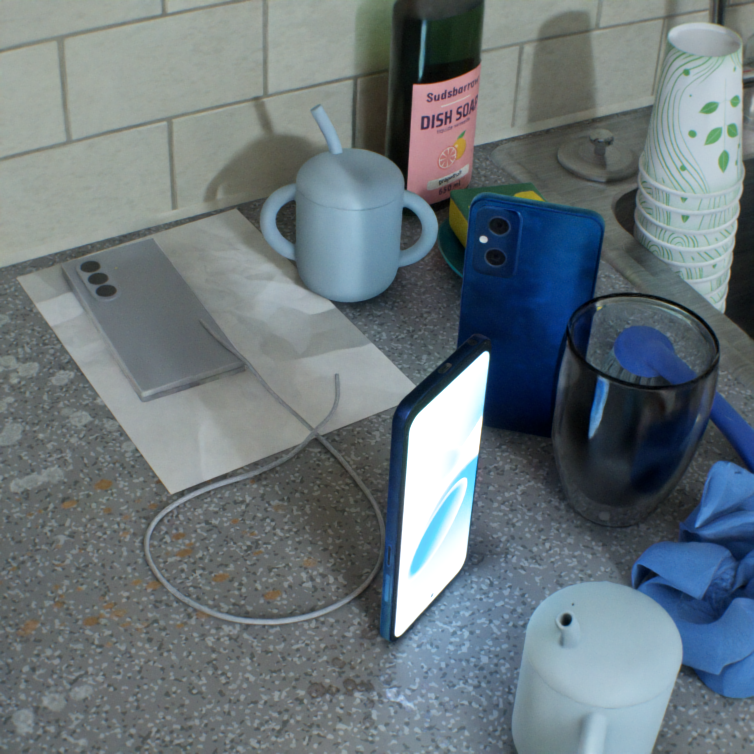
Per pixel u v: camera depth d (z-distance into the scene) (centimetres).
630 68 114.5
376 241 88.7
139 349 86.3
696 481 80.4
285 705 66.5
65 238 96.4
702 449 82.7
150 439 81.1
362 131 104.3
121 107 92.3
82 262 93.2
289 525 76.2
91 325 89.5
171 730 64.9
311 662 68.7
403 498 62.6
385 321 91.3
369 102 102.9
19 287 92.6
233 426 82.4
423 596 70.4
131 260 93.9
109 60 89.5
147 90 92.5
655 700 57.8
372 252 89.1
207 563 73.7
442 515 67.8
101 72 89.8
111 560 73.4
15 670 67.1
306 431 82.3
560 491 79.3
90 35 87.7
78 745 63.8
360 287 90.6
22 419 82.0
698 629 67.7
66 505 76.5
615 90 115.2
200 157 98.2
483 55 105.7
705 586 70.3
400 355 88.5
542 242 74.0
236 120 97.8
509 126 111.6
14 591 71.2
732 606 68.4
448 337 90.2
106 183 95.4
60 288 92.6
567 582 73.7
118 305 89.8
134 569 73.0
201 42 92.4
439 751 64.7
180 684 67.1
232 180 100.9
